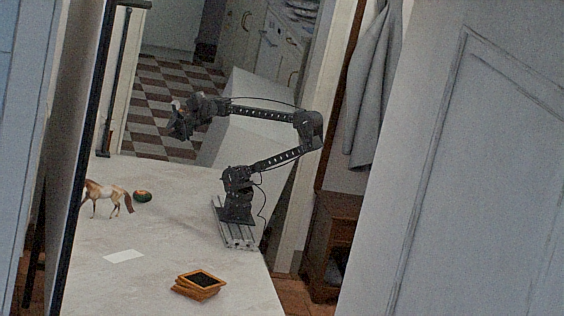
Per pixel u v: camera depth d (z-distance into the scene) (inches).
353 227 234.11
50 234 157.30
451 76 109.91
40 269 208.29
